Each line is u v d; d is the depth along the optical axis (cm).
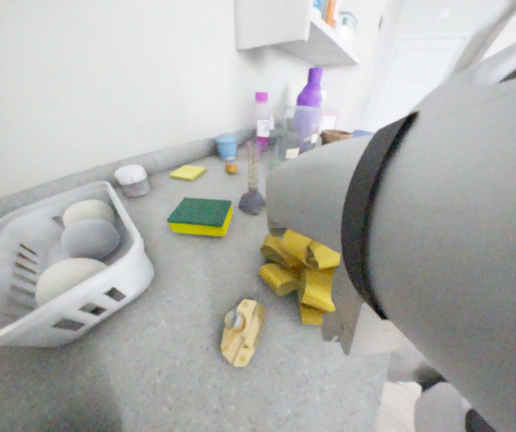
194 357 13.8
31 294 16.8
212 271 20.9
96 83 27.8
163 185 39.0
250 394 12.0
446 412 19.5
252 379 12.7
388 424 58.6
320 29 37.9
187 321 16.1
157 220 28.5
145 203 32.7
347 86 81.5
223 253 23.2
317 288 14.8
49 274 12.6
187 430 10.2
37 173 26.7
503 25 133.7
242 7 38.2
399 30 198.7
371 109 275.0
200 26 36.4
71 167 30.6
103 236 19.1
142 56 31.2
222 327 15.8
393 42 210.0
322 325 9.7
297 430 10.4
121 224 27.2
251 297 18.4
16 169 24.1
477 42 162.0
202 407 11.2
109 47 26.5
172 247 23.8
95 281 12.0
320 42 48.0
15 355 12.3
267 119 54.0
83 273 14.1
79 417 10.0
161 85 36.9
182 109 43.7
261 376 12.9
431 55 193.6
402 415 60.4
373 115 279.1
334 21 43.5
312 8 34.6
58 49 21.8
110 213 24.1
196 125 49.4
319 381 12.6
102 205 23.2
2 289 12.4
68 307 11.6
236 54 47.8
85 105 28.1
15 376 11.2
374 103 267.4
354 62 70.3
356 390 12.1
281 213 6.8
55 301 10.2
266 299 18.2
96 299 13.4
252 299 18.2
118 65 28.9
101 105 30.0
